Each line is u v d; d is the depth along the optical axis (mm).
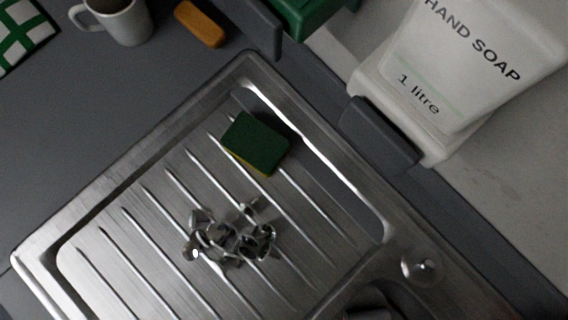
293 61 679
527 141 390
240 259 585
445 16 227
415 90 305
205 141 651
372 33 462
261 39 399
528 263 563
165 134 645
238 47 681
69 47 673
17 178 627
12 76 660
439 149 328
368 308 731
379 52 343
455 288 609
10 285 596
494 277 617
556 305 572
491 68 228
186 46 679
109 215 623
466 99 265
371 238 625
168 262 609
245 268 613
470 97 261
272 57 412
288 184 640
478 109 263
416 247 613
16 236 610
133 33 637
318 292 609
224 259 602
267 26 363
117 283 604
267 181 640
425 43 257
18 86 657
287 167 646
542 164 397
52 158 635
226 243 619
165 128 646
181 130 647
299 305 604
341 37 523
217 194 634
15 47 656
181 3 657
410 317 733
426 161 353
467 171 520
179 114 651
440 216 633
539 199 443
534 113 356
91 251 612
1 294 593
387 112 343
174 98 660
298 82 671
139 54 674
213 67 673
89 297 598
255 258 598
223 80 666
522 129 383
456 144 329
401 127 343
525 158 411
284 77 673
